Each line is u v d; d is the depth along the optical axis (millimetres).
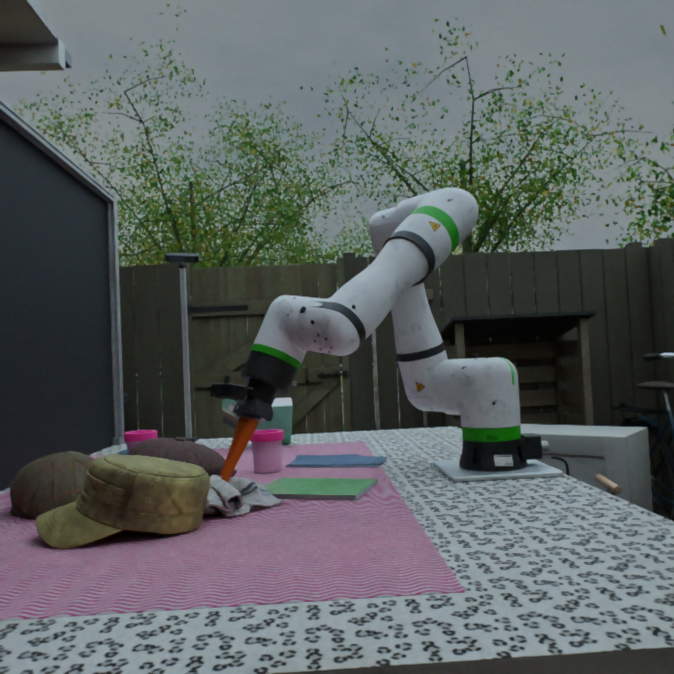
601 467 2719
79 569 876
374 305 1196
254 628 654
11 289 1619
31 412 1703
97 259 2294
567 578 757
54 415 1853
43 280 1818
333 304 1175
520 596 708
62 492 1182
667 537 903
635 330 4174
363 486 1314
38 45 3865
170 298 4025
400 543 930
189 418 2390
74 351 2032
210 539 999
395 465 1627
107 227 2426
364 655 583
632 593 702
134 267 4021
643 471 2828
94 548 978
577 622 633
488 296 4144
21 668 589
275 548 934
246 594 750
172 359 4011
